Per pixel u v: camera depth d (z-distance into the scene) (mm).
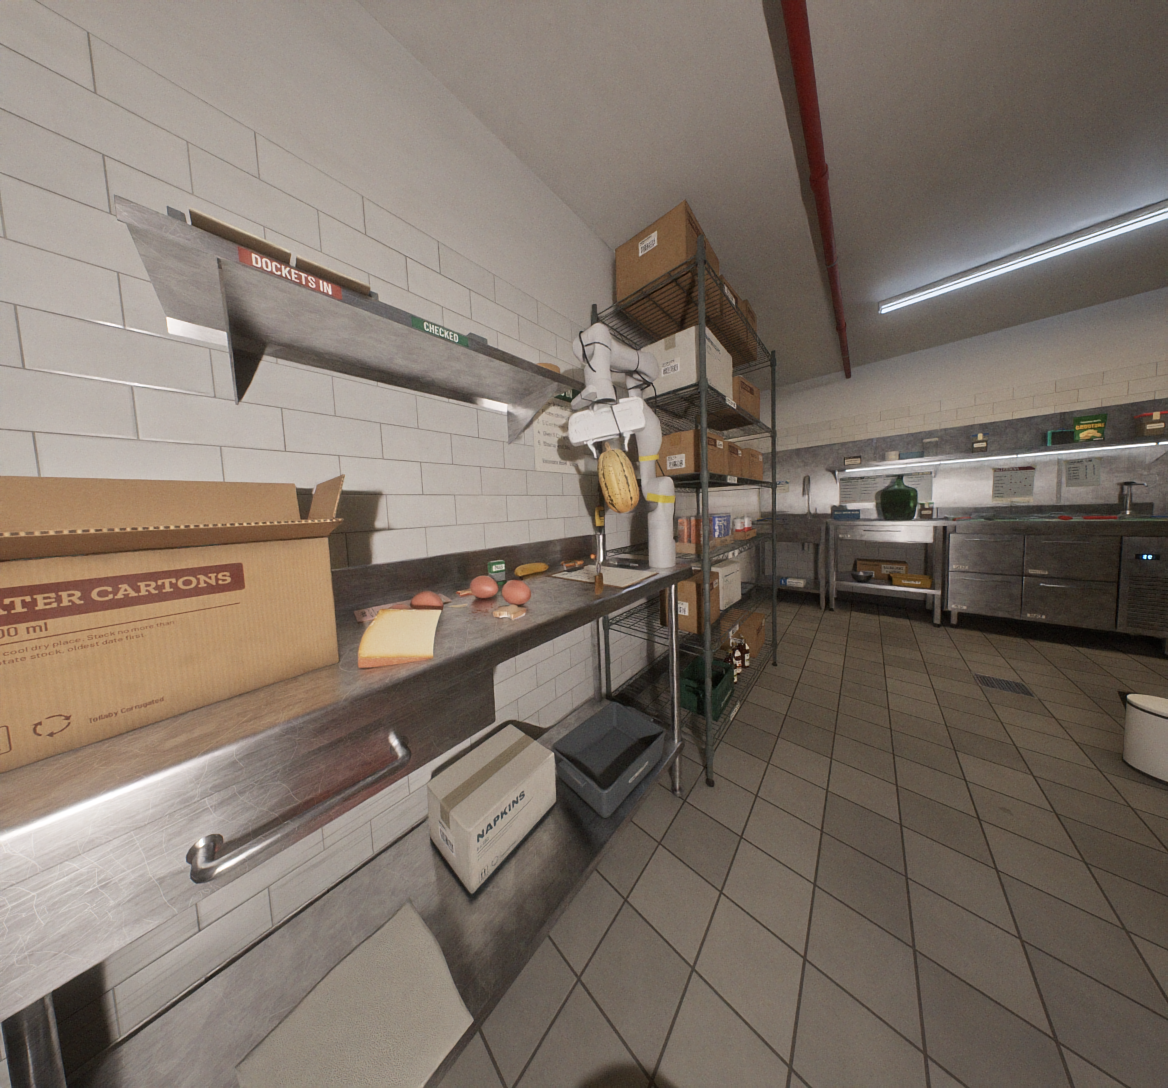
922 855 968
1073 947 761
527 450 1232
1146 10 884
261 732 334
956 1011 674
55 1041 486
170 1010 582
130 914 283
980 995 694
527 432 1231
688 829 1075
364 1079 501
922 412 2931
